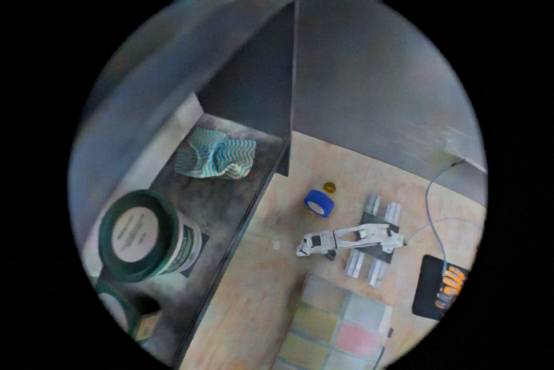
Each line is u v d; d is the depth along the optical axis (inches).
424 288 25.41
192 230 17.05
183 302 16.70
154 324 15.09
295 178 33.76
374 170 33.91
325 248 21.08
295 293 26.38
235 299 26.25
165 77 4.88
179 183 21.83
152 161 22.54
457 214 29.86
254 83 17.75
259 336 24.16
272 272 27.65
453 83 17.14
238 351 23.36
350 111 28.23
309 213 31.10
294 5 10.28
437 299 24.47
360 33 18.12
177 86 5.42
